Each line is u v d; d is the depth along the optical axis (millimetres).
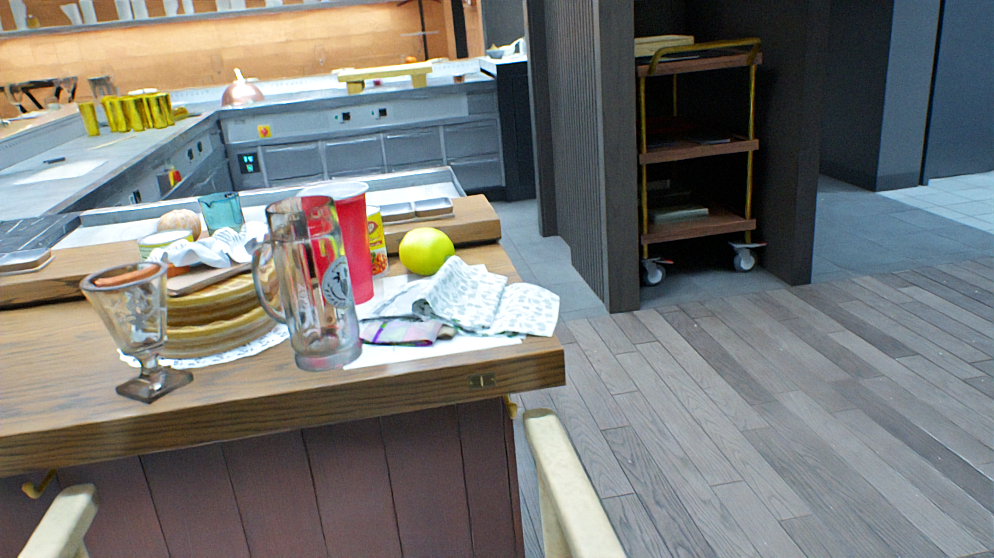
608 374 2348
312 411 824
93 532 1354
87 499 809
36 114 4325
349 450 1382
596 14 2424
